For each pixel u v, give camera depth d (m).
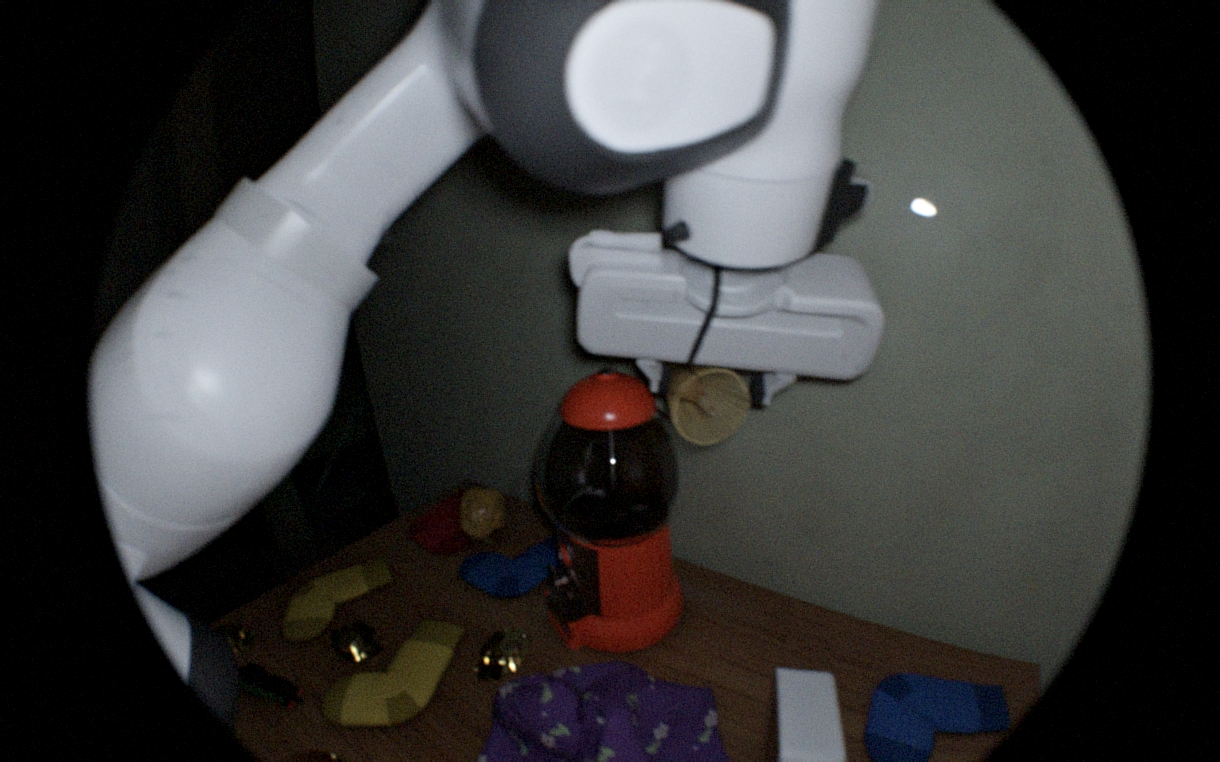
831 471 0.453
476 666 0.425
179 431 0.153
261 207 0.186
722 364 0.321
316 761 0.304
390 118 0.216
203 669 0.194
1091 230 0.284
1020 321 0.331
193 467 0.161
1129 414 0.297
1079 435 0.325
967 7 0.281
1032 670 0.359
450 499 0.696
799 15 0.150
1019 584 0.379
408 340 0.791
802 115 0.181
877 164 0.356
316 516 2.138
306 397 0.197
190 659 0.191
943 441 0.388
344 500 2.277
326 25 0.686
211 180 1.463
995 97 0.295
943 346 0.368
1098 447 0.317
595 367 0.580
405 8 0.579
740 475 0.512
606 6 0.117
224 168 1.915
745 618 0.475
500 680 0.411
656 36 0.127
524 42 0.123
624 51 0.128
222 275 0.172
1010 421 0.354
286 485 1.858
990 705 0.328
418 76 0.211
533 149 0.150
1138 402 0.290
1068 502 0.340
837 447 0.443
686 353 0.318
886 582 0.452
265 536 1.893
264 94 1.988
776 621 0.467
